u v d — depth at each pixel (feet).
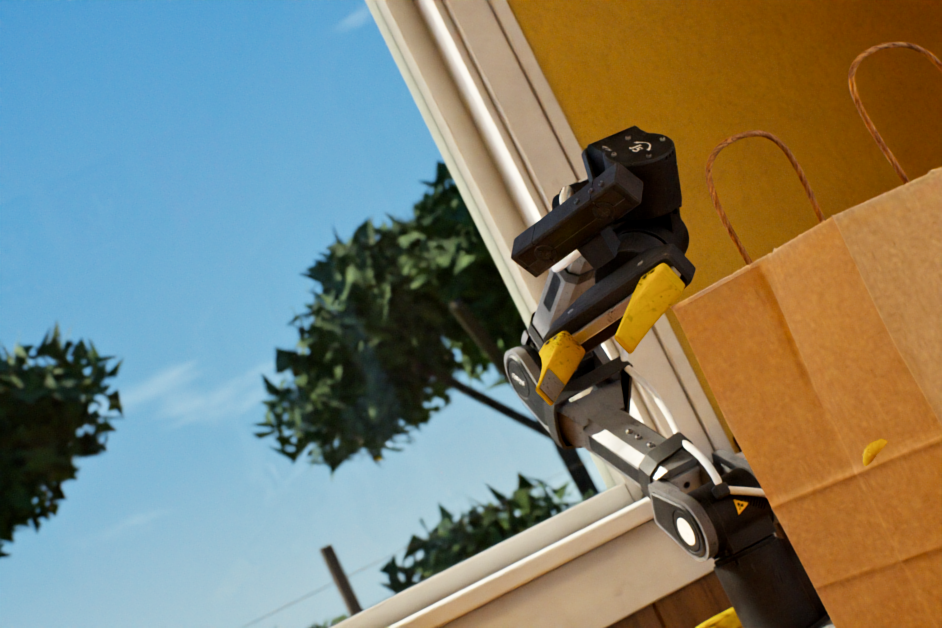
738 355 4.260
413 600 6.663
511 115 7.087
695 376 7.017
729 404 4.322
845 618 4.231
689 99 7.405
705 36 7.507
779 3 7.664
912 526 3.991
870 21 7.784
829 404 4.089
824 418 4.116
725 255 7.267
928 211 4.060
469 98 7.194
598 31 7.356
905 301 3.932
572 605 6.641
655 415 6.945
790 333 4.138
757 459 4.303
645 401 6.963
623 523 6.676
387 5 7.270
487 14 7.171
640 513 6.707
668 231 4.929
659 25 7.453
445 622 6.378
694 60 7.461
